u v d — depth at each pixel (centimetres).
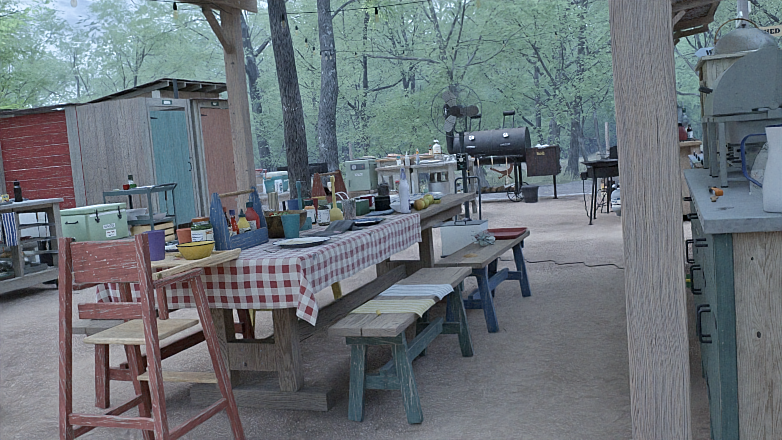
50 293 748.0
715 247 202.5
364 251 358.7
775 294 199.7
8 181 1010.0
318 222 422.8
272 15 845.0
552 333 445.2
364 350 323.0
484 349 424.1
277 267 302.9
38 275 746.7
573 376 364.1
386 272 564.9
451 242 717.9
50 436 339.7
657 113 178.2
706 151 398.4
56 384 423.4
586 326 454.1
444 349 431.1
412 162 1107.2
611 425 299.9
